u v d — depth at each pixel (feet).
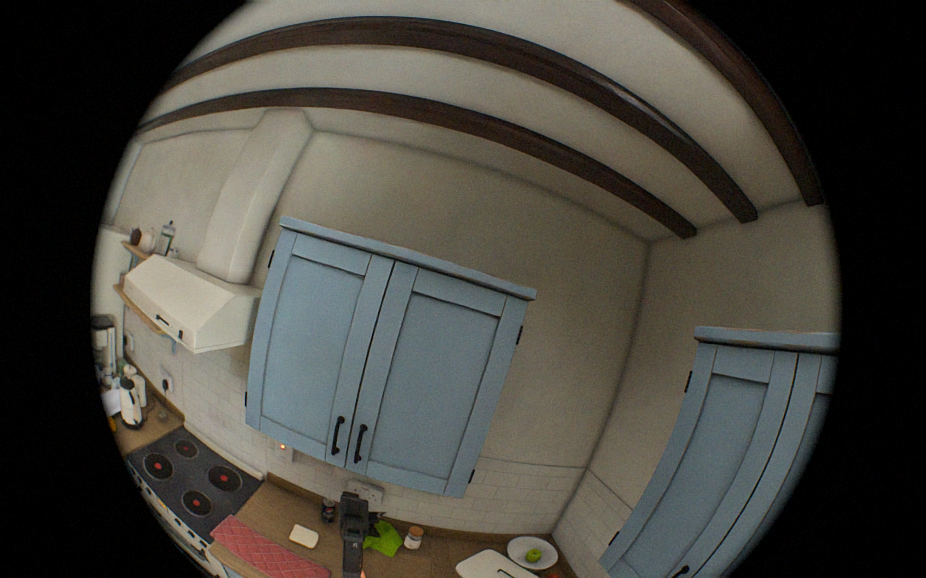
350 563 1.647
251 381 2.062
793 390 0.589
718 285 2.253
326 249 2.186
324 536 2.424
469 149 3.110
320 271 2.205
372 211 3.273
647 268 3.731
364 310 2.226
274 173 2.705
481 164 3.405
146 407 2.066
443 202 3.386
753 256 1.725
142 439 1.438
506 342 2.371
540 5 0.904
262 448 2.976
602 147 2.249
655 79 1.137
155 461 1.389
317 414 2.181
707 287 2.434
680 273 2.969
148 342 2.583
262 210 2.777
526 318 3.503
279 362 2.140
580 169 2.625
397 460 2.268
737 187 1.565
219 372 2.904
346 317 2.234
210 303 1.785
